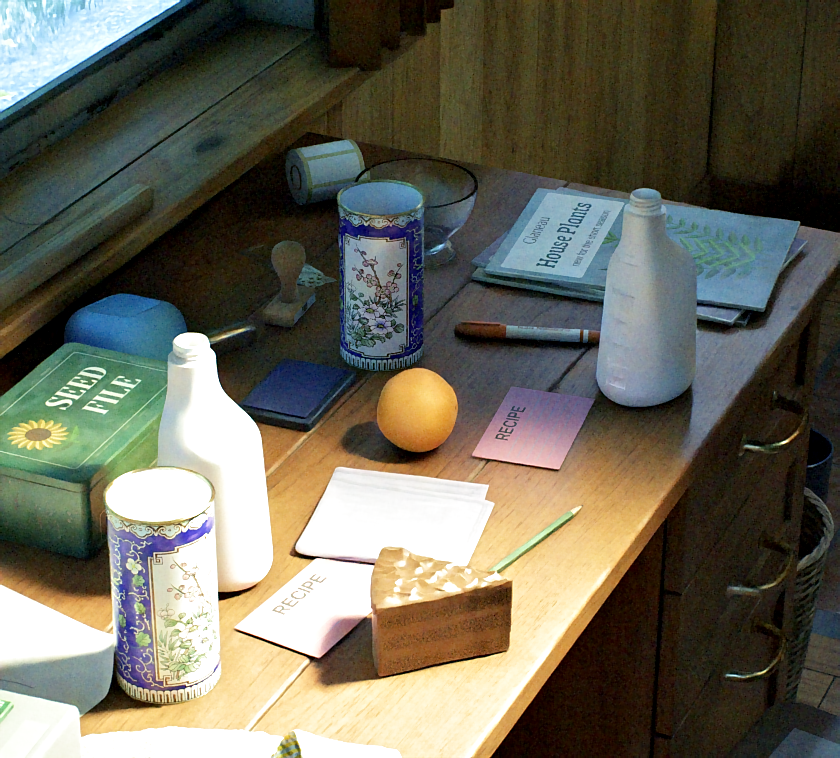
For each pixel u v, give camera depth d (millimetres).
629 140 3829
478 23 3176
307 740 1712
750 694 2629
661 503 2041
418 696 1799
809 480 3199
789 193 4181
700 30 4040
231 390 2200
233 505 1873
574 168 3628
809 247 2460
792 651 2897
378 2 2635
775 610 2652
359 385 2212
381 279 2185
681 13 3930
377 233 2163
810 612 2896
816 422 3619
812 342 2510
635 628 2292
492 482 2063
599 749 2376
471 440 2124
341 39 2645
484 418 2157
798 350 2497
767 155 4181
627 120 3800
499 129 3323
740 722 2615
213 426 1862
